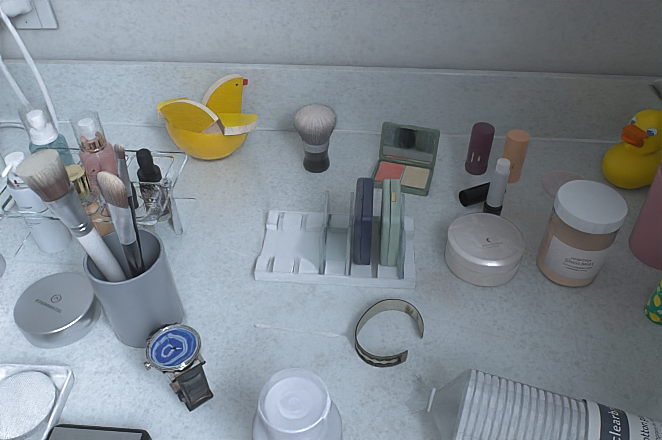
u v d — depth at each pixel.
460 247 0.500
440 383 0.436
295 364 0.451
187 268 0.531
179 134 0.604
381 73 0.641
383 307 0.486
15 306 0.468
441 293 0.504
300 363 0.452
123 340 0.459
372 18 0.610
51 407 0.411
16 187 0.487
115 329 0.453
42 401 0.413
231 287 0.513
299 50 0.643
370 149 0.672
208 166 0.651
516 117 0.665
